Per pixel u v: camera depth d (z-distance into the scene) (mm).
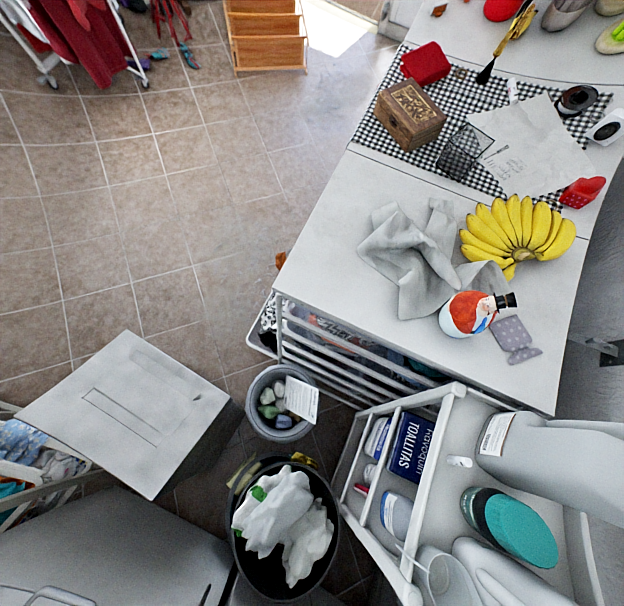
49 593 754
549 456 507
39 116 2117
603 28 1041
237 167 2123
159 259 1863
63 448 1253
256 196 2058
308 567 945
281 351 1293
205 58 2417
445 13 1066
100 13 2012
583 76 996
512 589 547
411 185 851
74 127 2120
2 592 813
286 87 2392
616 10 1044
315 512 1045
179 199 2008
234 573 1386
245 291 1835
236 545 988
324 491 1094
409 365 1042
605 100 968
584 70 1002
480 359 704
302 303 731
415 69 947
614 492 450
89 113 2166
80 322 1712
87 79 2247
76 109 2164
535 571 630
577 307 949
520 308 752
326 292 731
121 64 2122
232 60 2435
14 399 1579
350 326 738
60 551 933
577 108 937
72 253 1838
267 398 1404
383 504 893
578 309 942
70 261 1821
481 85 985
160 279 1823
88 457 866
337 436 1610
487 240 756
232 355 1707
